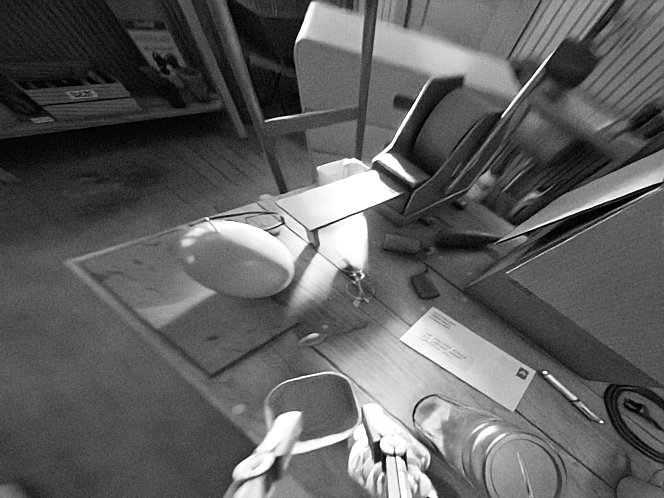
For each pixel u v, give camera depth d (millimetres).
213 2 238
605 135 890
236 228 181
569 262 181
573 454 278
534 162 1354
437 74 563
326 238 332
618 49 916
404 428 250
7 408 761
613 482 274
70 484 721
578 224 194
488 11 1063
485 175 1317
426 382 276
